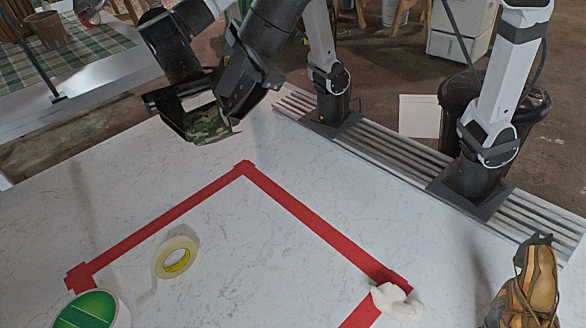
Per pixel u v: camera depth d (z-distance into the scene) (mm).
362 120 929
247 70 421
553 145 2049
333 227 718
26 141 2699
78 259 728
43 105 1382
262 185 831
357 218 728
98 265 711
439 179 736
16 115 1345
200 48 3678
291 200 785
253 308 608
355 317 578
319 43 769
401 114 2432
